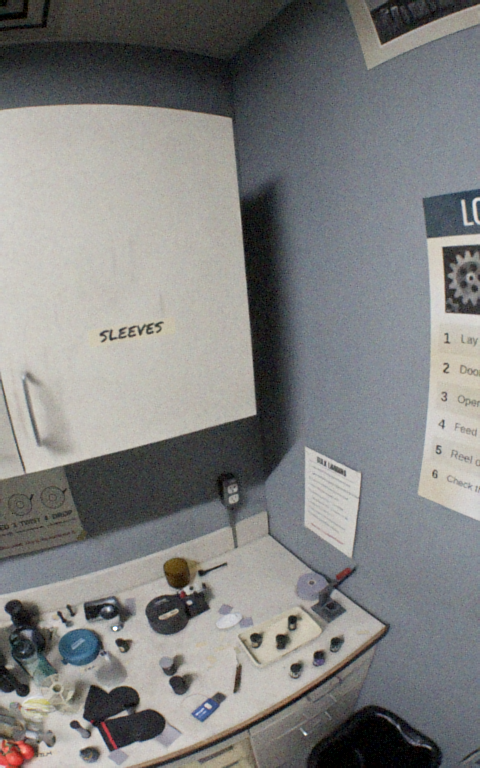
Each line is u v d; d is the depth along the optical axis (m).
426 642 0.599
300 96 0.627
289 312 0.870
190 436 0.982
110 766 0.353
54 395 0.487
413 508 0.626
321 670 0.612
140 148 0.477
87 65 0.602
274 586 0.925
